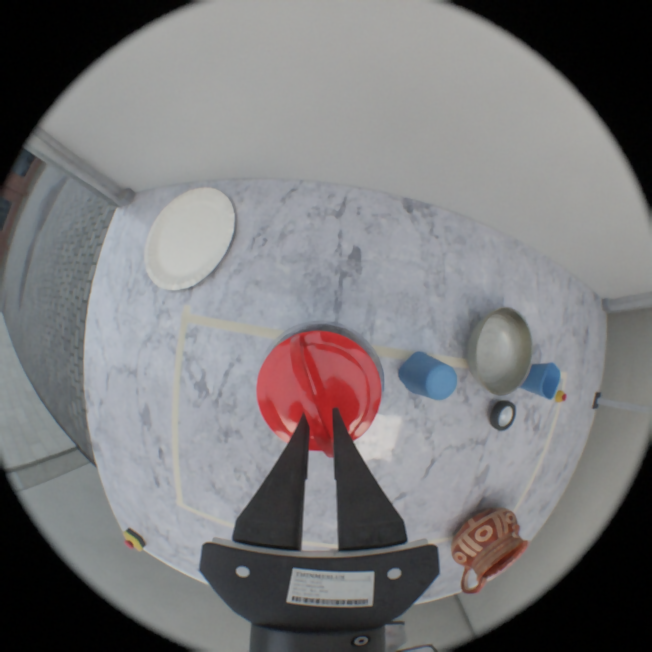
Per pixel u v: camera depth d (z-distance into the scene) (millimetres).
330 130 260
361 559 61
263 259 403
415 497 367
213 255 404
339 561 61
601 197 96
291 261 400
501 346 366
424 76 123
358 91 176
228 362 396
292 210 405
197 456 390
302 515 96
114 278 420
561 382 360
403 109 190
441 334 383
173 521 383
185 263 408
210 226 410
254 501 94
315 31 81
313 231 401
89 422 407
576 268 333
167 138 255
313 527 372
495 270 384
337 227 400
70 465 901
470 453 367
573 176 124
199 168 368
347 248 397
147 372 403
